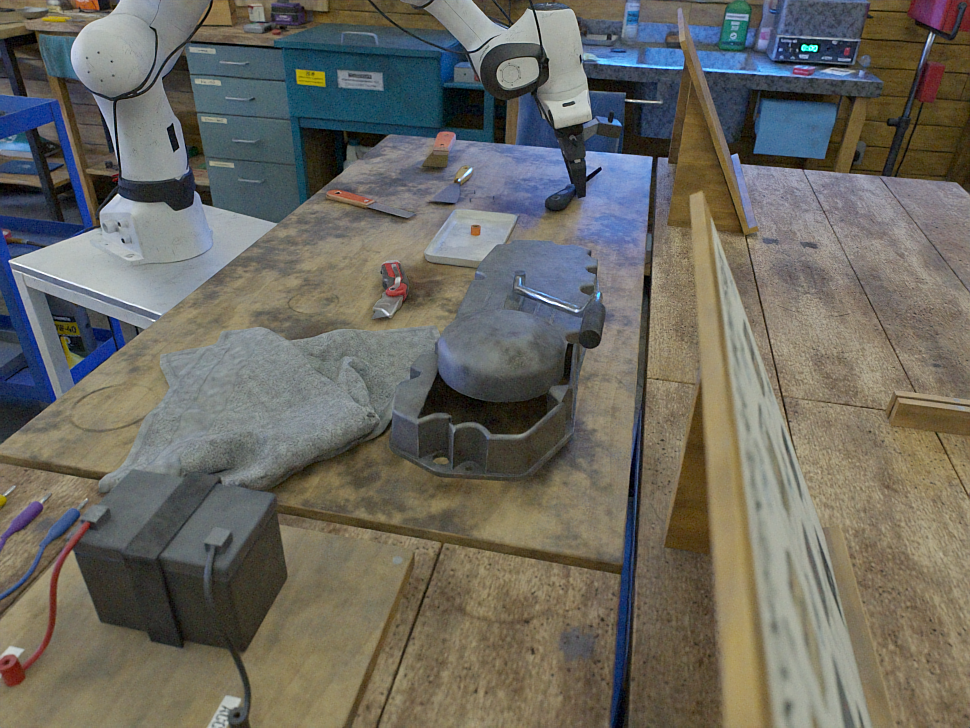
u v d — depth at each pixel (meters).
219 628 0.448
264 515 0.494
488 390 0.677
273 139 2.922
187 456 0.657
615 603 0.563
